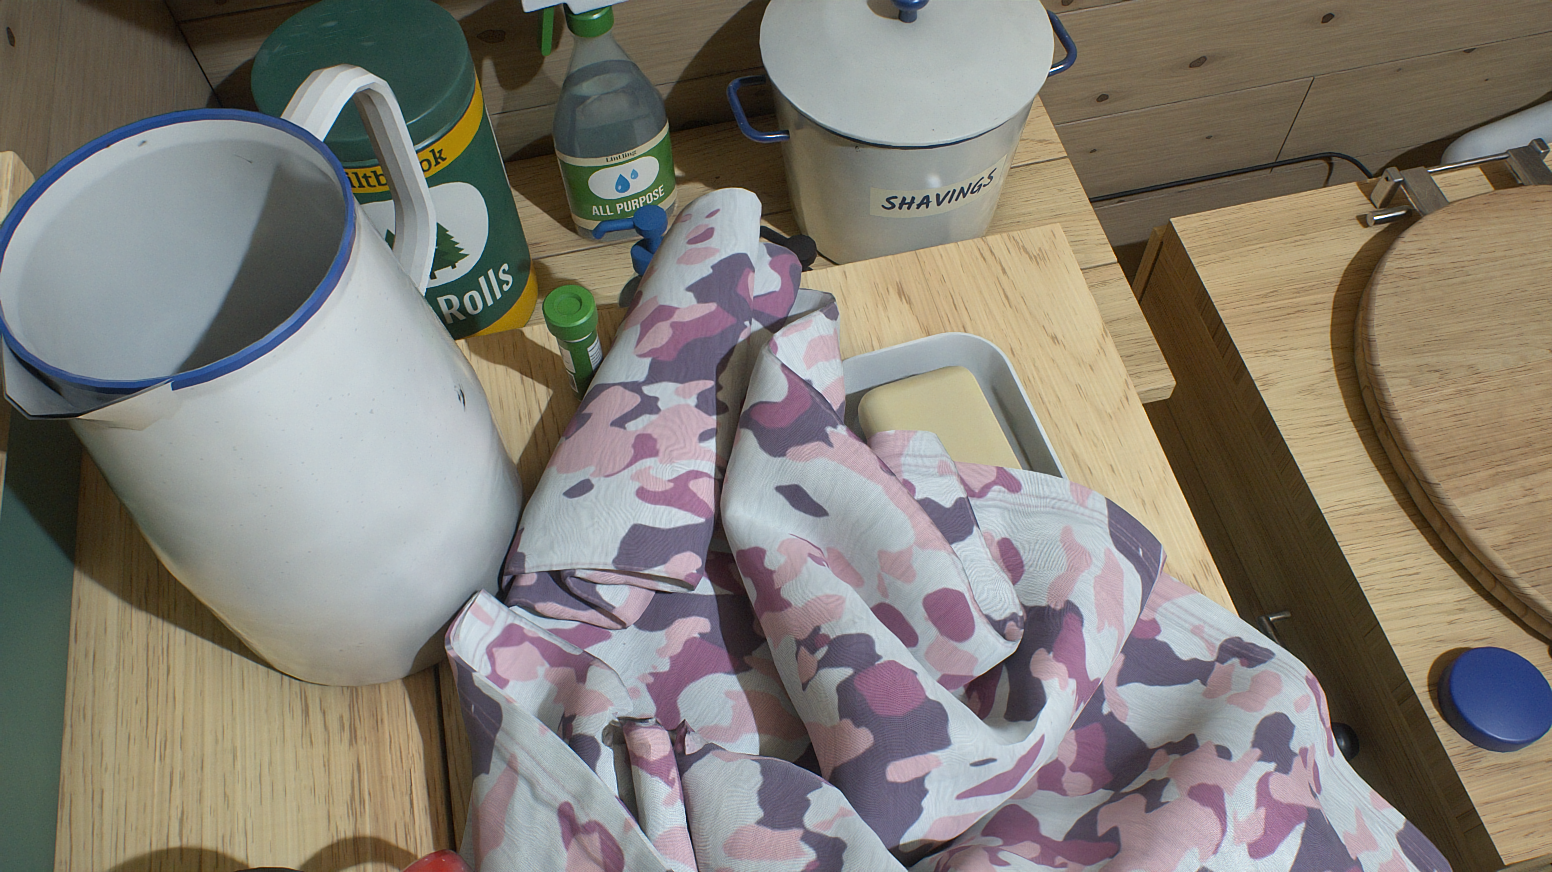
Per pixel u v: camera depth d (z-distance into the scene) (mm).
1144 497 530
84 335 403
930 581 450
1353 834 436
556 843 409
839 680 421
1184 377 1112
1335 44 1191
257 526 385
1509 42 1248
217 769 478
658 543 470
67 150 659
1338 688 956
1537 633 874
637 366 516
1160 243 1106
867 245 959
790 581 450
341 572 414
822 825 393
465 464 437
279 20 907
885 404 517
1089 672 447
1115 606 463
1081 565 465
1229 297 1030
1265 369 993
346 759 479
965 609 443
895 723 406
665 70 1029
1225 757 421
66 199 375
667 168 983
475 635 469
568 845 407
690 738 426
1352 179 1386
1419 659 866
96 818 469
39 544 496
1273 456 982
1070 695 434
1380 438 948
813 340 497
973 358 550
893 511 458
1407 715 870
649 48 1006
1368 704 918
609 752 422
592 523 475
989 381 548
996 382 545
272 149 389
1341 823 436
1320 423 966
